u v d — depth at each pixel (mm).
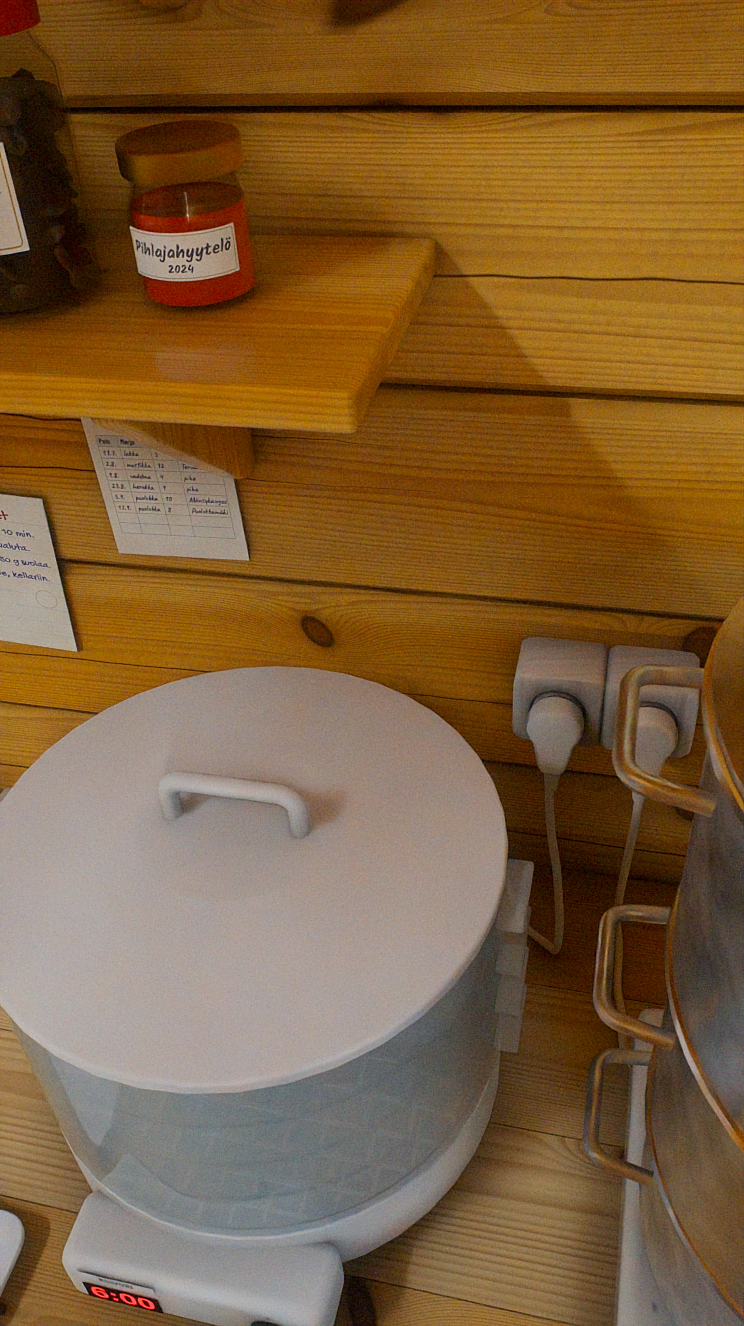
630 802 888
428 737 715
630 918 539
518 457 712
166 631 884
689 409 672
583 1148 765
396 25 568
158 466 775
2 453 806
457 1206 739
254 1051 549
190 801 668
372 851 634
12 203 526
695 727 823
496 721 865
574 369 665
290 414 497
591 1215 730
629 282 625
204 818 656
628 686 432
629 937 897
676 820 889
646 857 925
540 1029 838
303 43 583
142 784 683
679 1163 517
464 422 705
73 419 772
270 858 630
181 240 536
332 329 537
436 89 583
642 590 756
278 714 732
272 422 502
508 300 647
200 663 898
